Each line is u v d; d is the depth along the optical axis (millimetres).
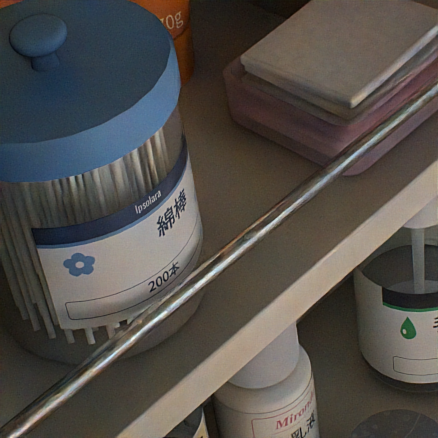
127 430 403
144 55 383
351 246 456
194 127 508
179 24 508
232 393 659
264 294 437
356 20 493
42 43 373
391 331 720
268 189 476
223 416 669
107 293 401
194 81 530
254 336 434
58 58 385
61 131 361
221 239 459
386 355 737
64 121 364
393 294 700
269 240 456
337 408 753
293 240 454
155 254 401
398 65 473
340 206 464
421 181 473
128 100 368
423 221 684
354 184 472
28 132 363
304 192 433
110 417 406
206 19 562
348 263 459
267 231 424
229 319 431
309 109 477
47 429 406
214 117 511
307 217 462
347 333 794
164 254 405
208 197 477
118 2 406
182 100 522
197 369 418
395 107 460
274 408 654
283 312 441
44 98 373
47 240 384
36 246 387
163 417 414
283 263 447
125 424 404
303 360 670
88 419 407
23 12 408
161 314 401
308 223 460
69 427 405
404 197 469
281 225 461
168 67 378
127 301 405
